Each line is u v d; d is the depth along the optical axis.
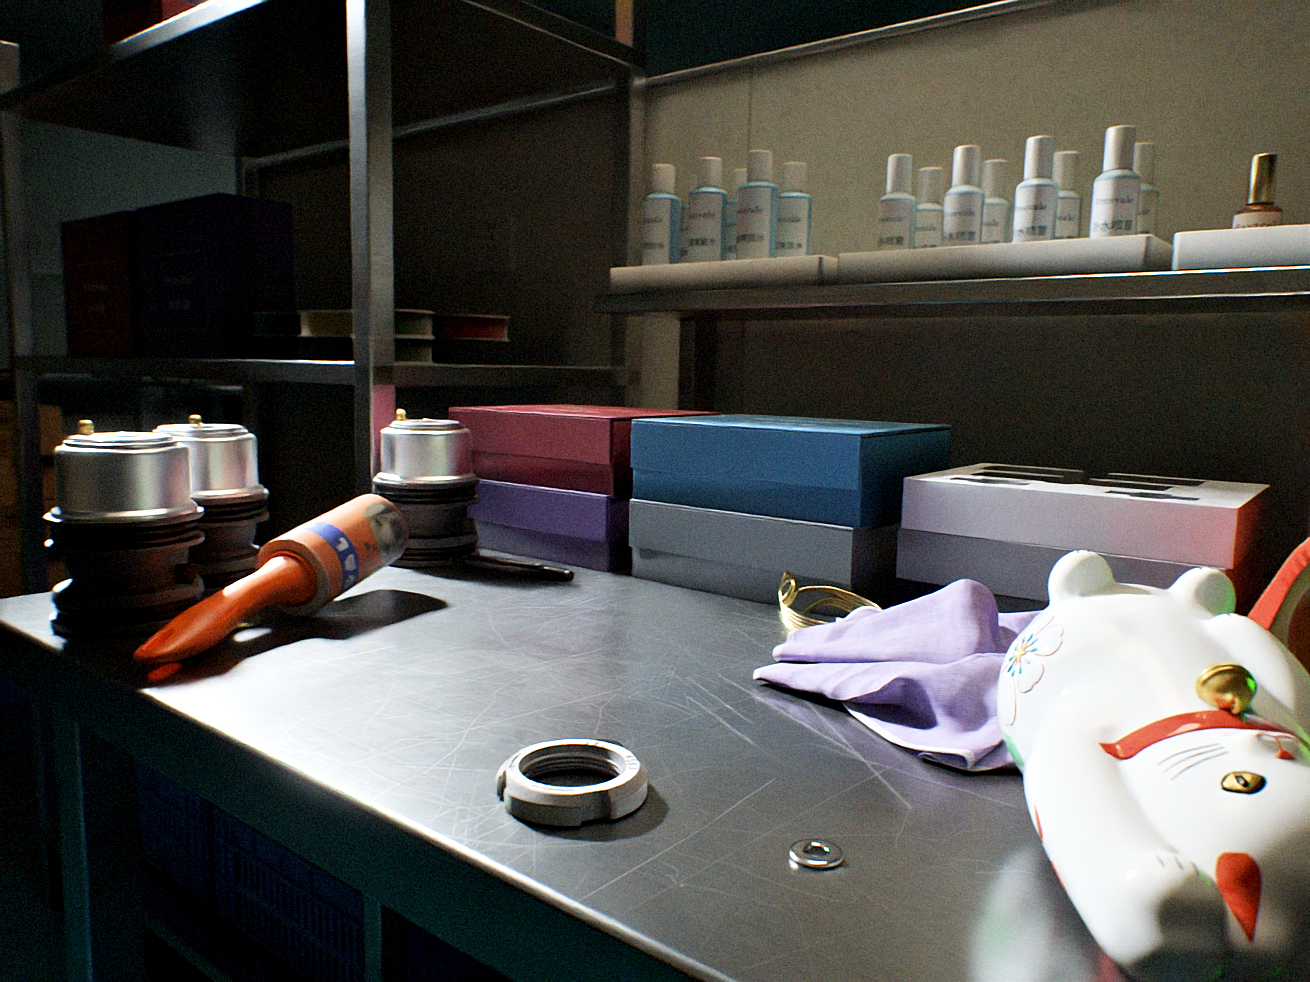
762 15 4.946
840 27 5.094
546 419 0.835
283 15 1.060
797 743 0.446
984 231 0.915
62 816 0.690
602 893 0.316
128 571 0.601
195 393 6.375
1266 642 0.313
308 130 1.587
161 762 0.487
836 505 0.671
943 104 1.018
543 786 0.367
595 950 0.302
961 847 0.352
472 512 0.905
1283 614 0.458
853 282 0.898
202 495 0.690
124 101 1.431
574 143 1.345
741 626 0.648
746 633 0.631
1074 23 0.932
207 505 0.688
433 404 1.584
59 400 6.151
